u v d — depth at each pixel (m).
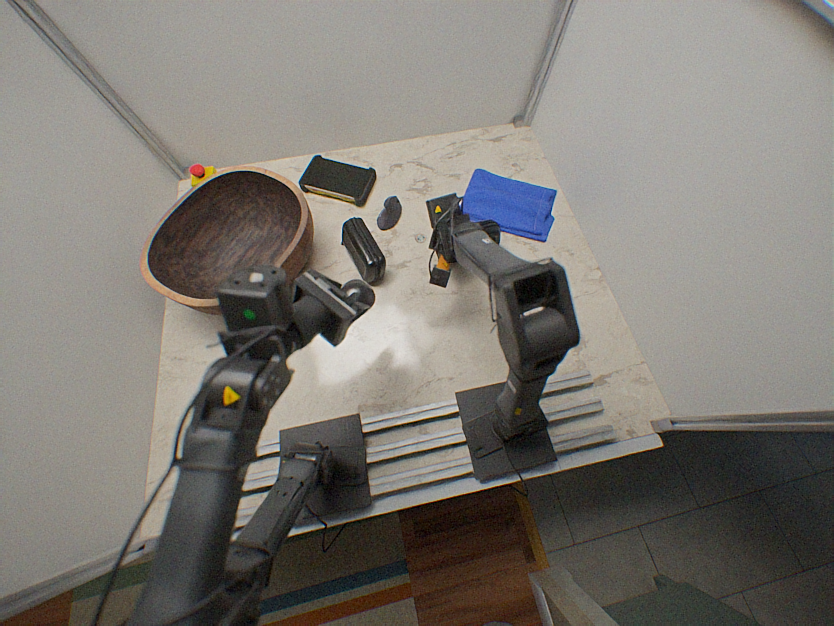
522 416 0.543
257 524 0.420
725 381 0.606
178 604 0.258
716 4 0.505
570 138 0.919
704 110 0.551
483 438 0.689
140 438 0.708
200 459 0.289
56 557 0.511
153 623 0.254
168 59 0.756
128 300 0.747
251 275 0.350
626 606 1.147
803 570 1.295
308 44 0.786
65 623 1.248
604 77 0.754
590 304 0.858
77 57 0.700
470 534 1.350
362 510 0.681
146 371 0.759
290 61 0.812
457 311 0.853
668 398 0.748
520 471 0.707
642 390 0.770
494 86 0.988
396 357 0.806
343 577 1.295
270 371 0.324
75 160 0.680
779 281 0.492
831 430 0.442
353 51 0.820
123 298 0.734
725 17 0.496
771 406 0.536
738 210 0.529
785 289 0.487
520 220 0.956
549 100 0.983
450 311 0.853
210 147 0.982
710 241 0.584
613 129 0.757
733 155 0.521
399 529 1.357
